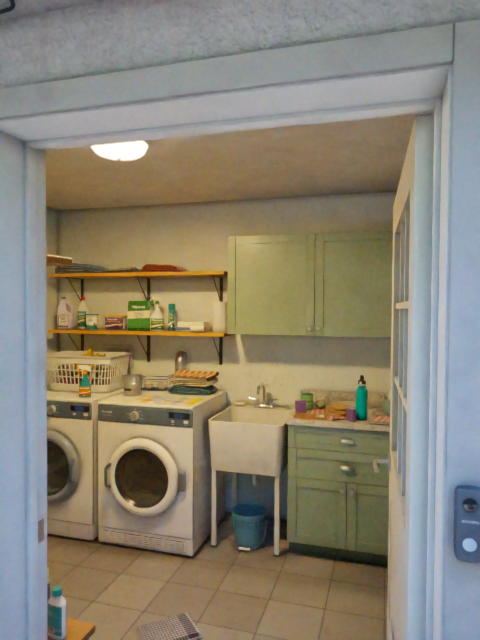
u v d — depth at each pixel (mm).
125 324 4049
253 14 970
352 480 3120
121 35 1051
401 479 1471
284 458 3333
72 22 1084
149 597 2786
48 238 4225
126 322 4064
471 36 846
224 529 3652
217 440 3323
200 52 1002
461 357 862
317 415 3307
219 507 3720
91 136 1220
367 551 3103
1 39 1137
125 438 3325
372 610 2679
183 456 3209
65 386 3736
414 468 1097
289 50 935
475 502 834
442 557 895
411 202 1151
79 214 4284
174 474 3185
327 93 978
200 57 1002
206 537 3458
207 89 983
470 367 859
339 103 1025
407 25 891
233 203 3891
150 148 2635
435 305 1006
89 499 3415
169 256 4055
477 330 854
